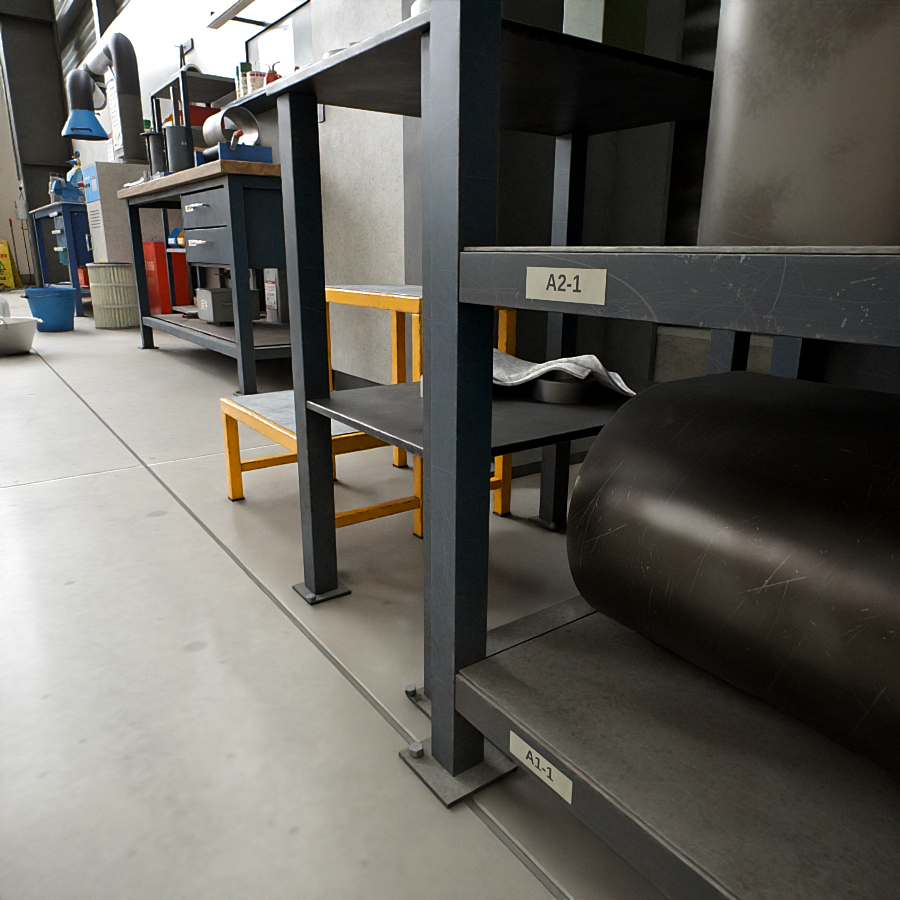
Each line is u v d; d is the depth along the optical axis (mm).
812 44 446
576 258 453
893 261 303
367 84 826
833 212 455
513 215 1741
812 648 478
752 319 361
